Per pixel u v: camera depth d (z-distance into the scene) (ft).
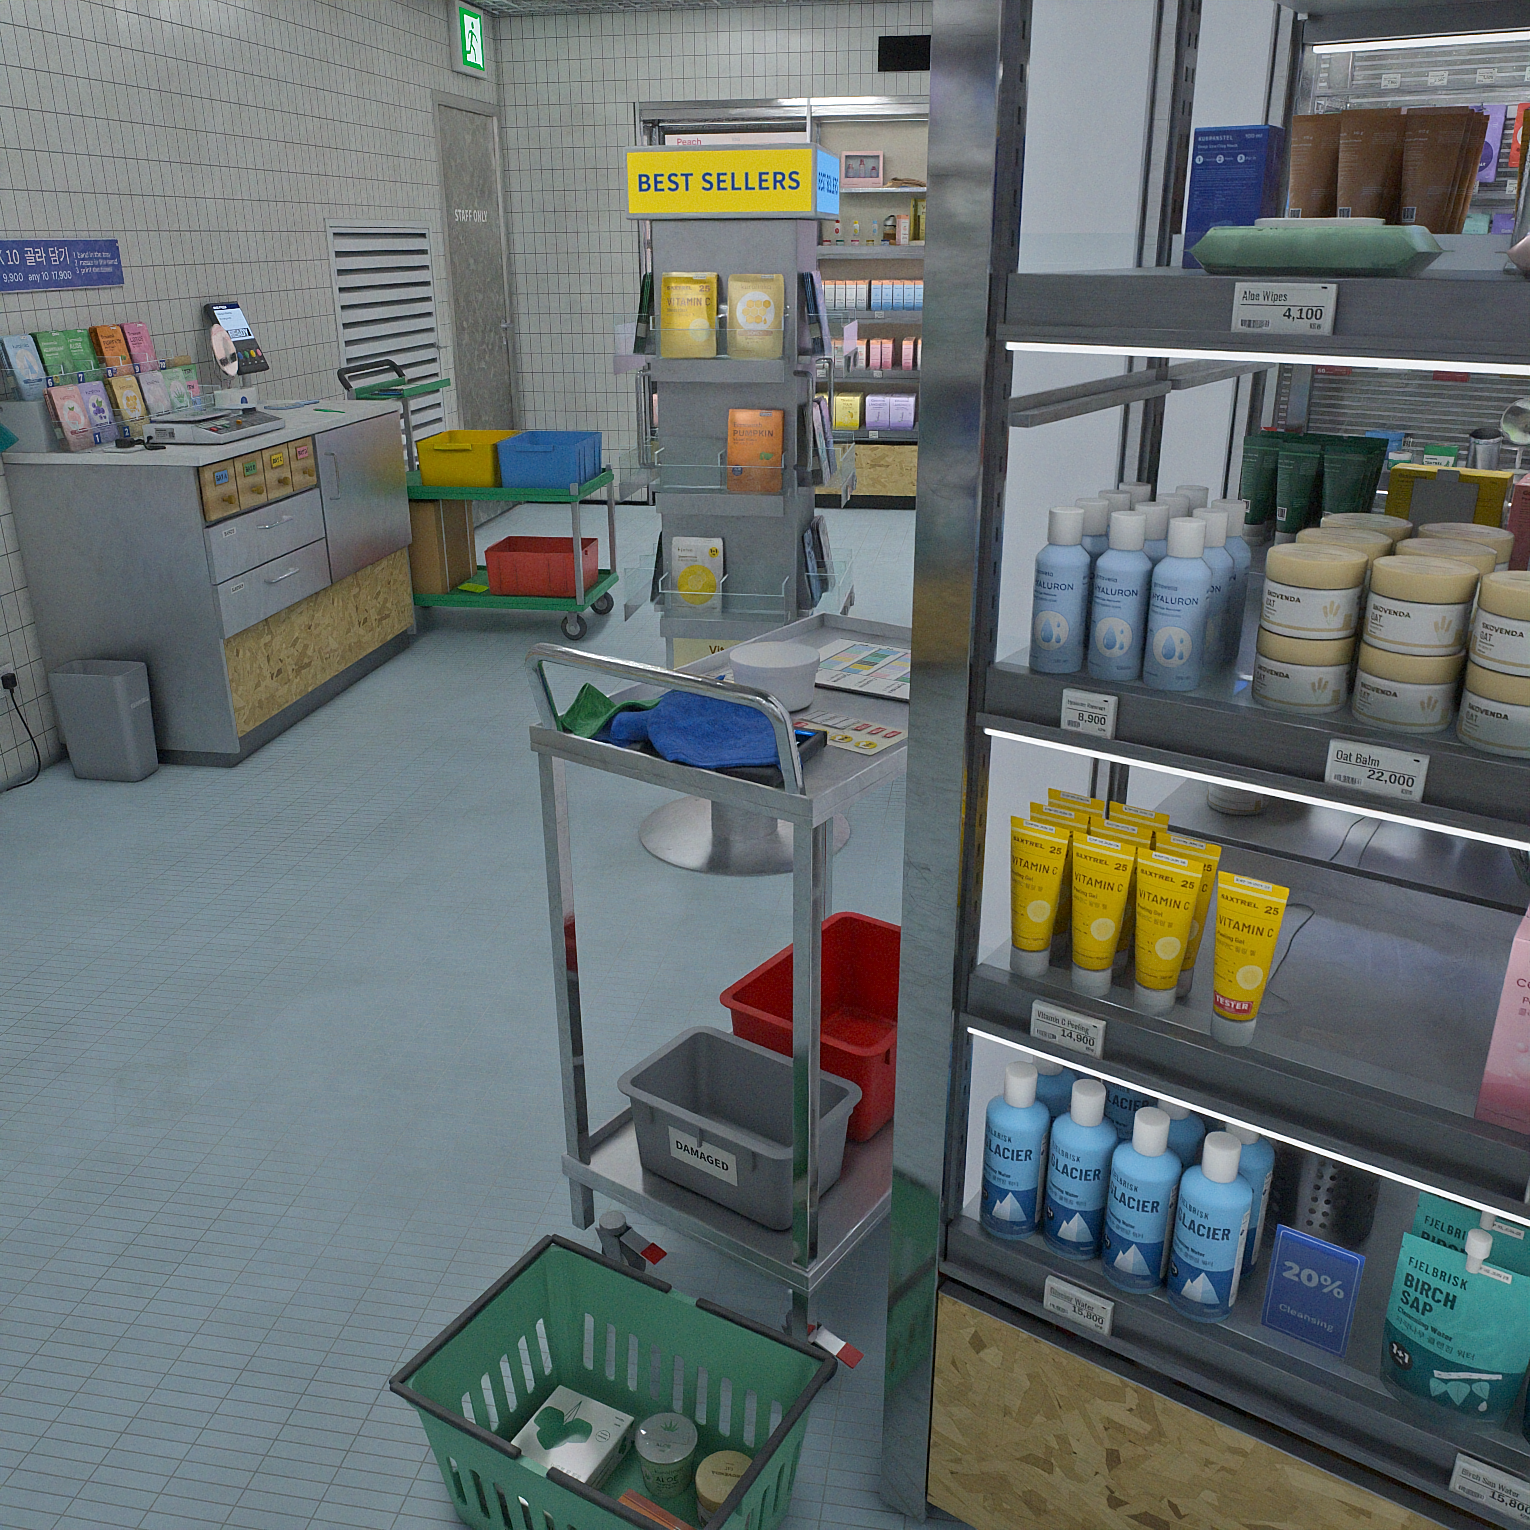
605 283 24.079
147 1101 7.851
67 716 12.366
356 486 14.722
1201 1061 3.919
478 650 16.507
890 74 22.088
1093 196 4.104
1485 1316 3.744
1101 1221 4.488
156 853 11.067
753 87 22.507
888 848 11.062
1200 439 5.366
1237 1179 4.152
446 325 21.642
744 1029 6.568
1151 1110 4.278
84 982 9.128
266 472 12.874
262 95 15.910
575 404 24.962
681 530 10.042
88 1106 7.806
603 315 24.289
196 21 14.522
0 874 10.712
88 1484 5.397
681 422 9.751
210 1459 5.514
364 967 9.303
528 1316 5.603
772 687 5.708
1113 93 4.070
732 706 5.360
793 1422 4.811
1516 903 4.726
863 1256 6.620
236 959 9.415
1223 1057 3.873
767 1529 5.068
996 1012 4.300
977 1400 4.805
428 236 20.762
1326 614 3.425
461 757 13.085
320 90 17.242
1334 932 4.542
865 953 7.357
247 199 15.740
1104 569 3.724
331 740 13.560
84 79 12.815
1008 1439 4.773
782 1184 5.701
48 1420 5.696
